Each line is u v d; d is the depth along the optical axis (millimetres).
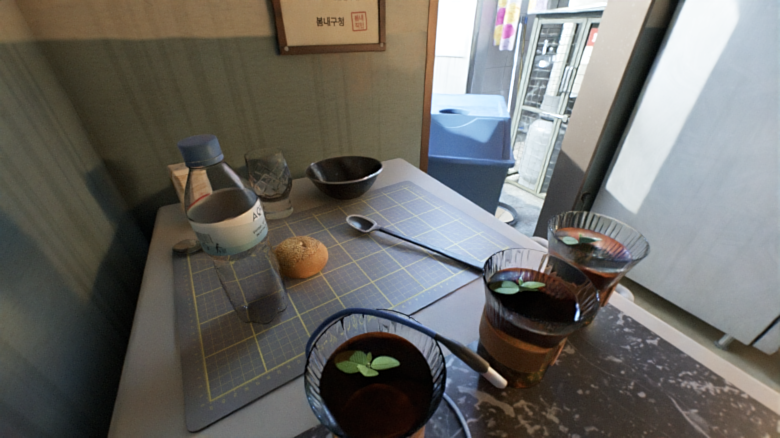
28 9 442
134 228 619
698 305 1248
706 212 1150
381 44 685
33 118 396
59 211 393
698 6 1030
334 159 646
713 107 1061
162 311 361
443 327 337
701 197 1152
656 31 1143
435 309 359
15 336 276
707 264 1188
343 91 710
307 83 666
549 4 3197
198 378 288
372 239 475
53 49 472
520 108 2234
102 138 550
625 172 1356
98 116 534
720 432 245
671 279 1308
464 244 461
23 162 353
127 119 554
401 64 744
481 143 1140
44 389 290
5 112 348
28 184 350
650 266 1366
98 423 349
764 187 1006
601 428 248
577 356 302
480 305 363
